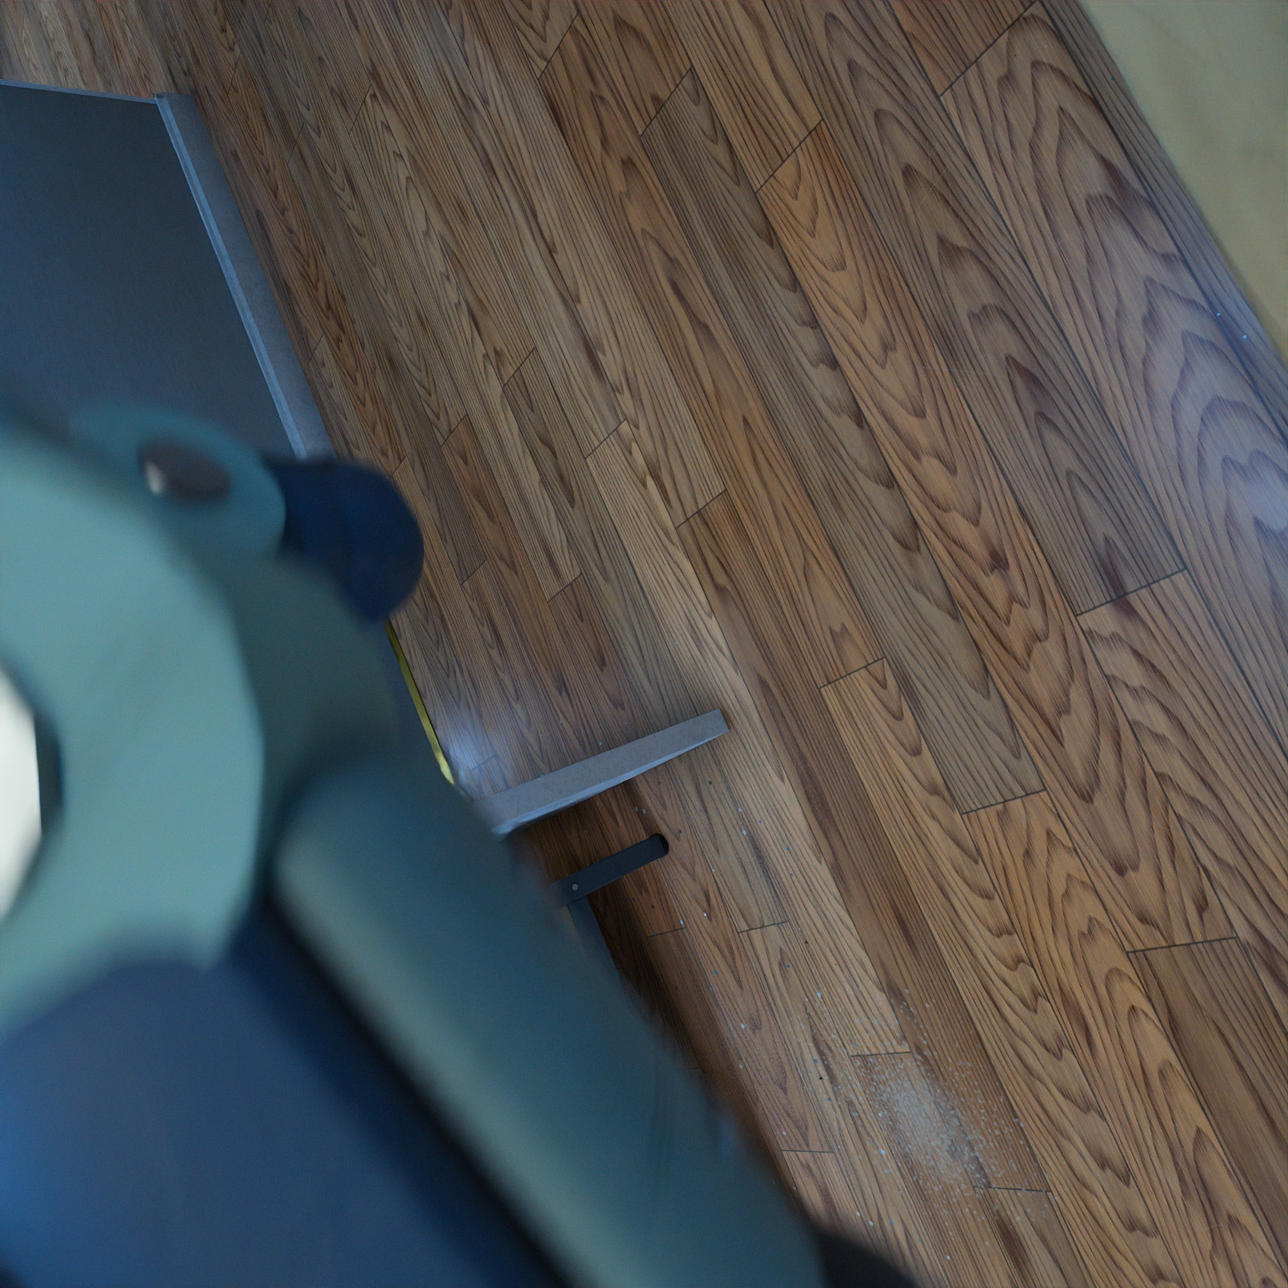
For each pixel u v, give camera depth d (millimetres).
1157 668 1084
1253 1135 1123
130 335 2238
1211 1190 1175
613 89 1477
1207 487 1006
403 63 1850
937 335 1185
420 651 2319
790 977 1631
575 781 1393
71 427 52
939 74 1112
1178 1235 1220
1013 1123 1366
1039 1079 1318
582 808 1968
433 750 2377
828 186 1247
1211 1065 1141
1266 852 1044
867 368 1265
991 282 1122
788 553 1430
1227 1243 1176
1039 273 1081
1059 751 1190
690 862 1756
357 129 2016
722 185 1369
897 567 1300
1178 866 1116
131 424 55
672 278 1475
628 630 1737
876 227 1212
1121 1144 1250
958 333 1165
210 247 2440
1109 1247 1297
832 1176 1667
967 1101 1416
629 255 1530
